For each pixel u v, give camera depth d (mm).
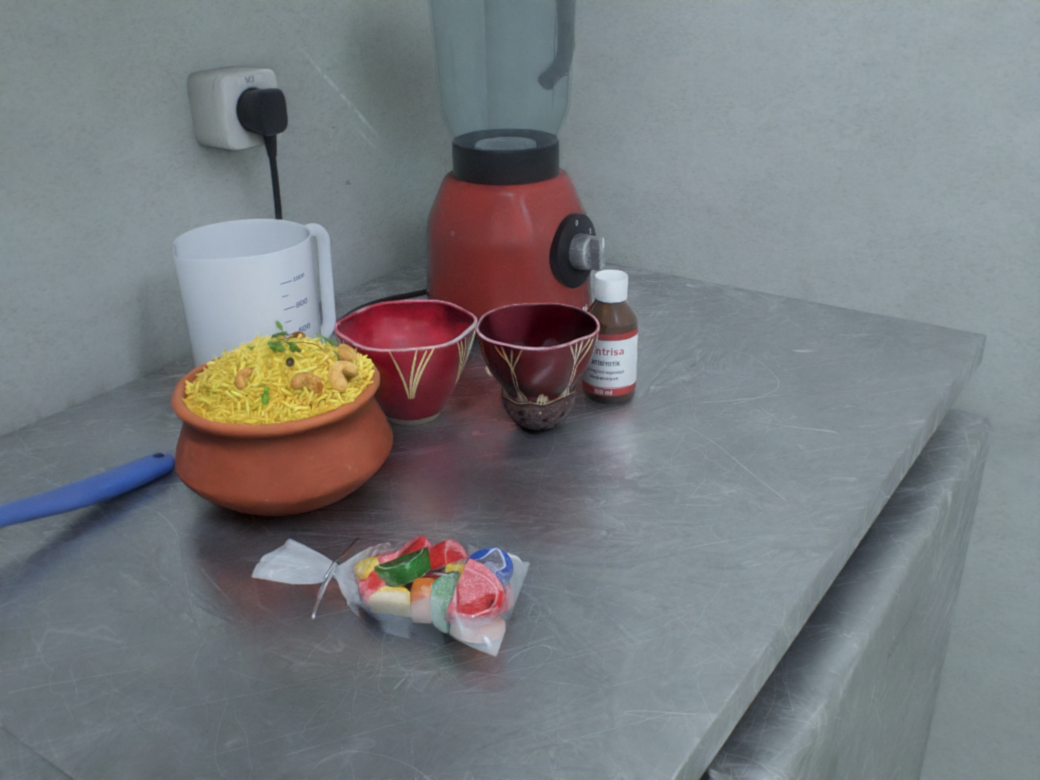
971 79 957
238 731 525
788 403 856
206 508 722
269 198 1023
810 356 943
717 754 591
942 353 944
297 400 672
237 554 670
